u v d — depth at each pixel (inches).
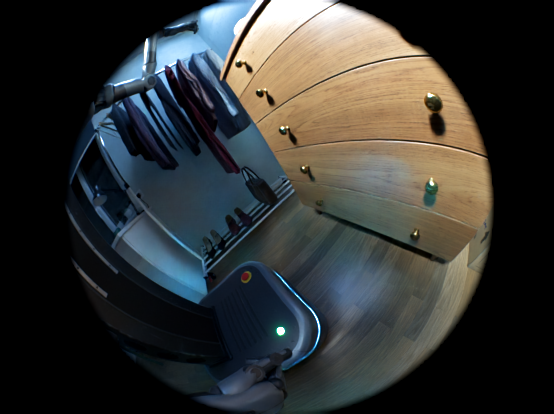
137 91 6.54
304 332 7.97
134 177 25.15
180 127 18.36
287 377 7.48
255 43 6.13
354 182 13.81
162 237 27.84
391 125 6.14
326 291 17.80
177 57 15.78
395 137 6.53
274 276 15.21
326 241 25.50
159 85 10.49
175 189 35.43
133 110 9.70
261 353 7.17
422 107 3.10
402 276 12.06
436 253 7.31
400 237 12.20
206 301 15.40
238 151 44.34
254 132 45.26
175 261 26.28
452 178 3.58
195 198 40.26
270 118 16.08
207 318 11.15
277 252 29.98
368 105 6.42
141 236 19.26
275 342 7.92
